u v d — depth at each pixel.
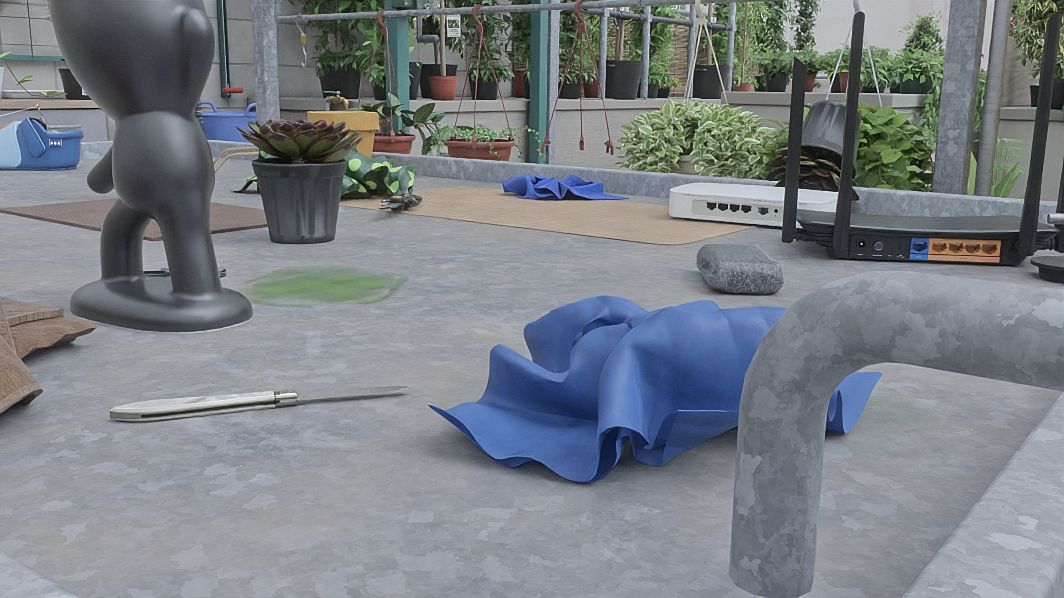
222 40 4.437
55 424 0.456
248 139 0.943
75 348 0.585
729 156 1.574
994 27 1.346
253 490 0.386
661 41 6.131
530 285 0.788
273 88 2.301
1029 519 0.292
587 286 0.787
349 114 1.634
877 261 0.921
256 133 0.977
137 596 0.305
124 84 0.608
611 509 0.373
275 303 0.706
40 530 0.349
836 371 0.245
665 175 1.421
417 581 0.317
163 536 0.346
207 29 0.613
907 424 0.472
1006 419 0.482
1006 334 0.215
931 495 0.390
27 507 0.367
